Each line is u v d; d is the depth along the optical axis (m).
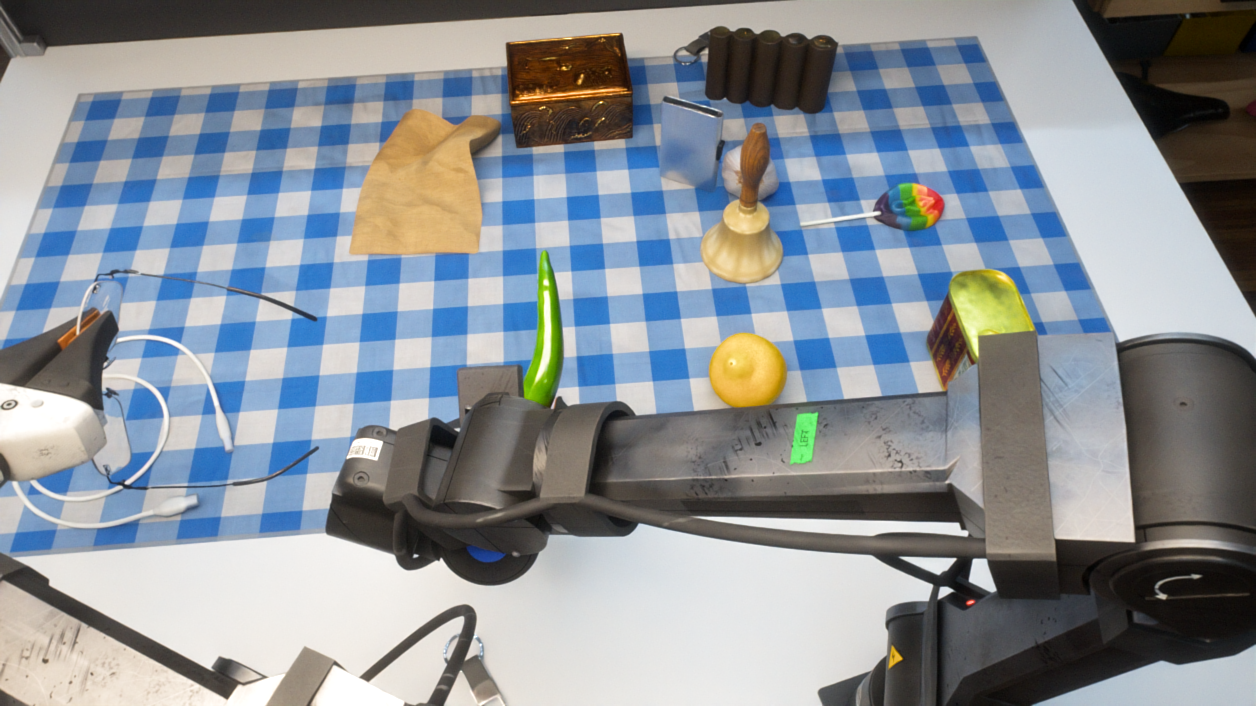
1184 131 1.949
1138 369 0.308
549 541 0.734
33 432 0.475
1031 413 0.305
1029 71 1.041
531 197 0.944
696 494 0.357
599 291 0.874
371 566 0.725
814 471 0.333
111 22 1.077
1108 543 0.277
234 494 0.761
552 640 0.690
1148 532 0.280
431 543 0.467
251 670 0.534
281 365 0.833
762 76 0.979
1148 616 0.322
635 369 0.824
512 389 0.505
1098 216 0.917
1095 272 0.878
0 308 0.875
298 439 0.790
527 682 0.673
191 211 0.941
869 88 1.029
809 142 0.982
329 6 1.082
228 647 0.691
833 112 1.008
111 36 1.093
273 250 0.910
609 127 0.973
